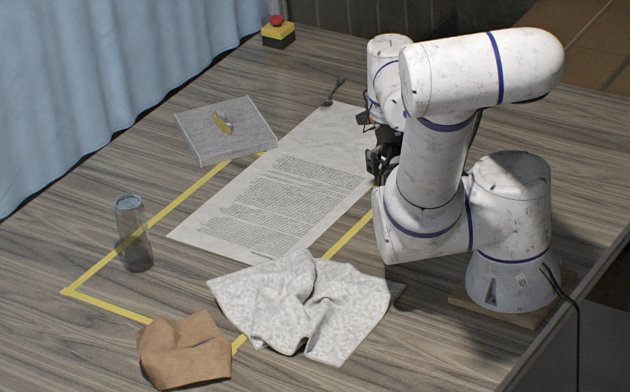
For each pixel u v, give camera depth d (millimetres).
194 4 3950
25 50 3447
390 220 2871
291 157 3634
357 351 2995
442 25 5853
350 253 3279
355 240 3319
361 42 4106
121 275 3284
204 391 2933
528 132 3637
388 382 2908
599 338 3996
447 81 2361
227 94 3926
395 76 2964
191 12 3946
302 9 4981
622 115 3665
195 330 3093
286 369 2967
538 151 3561
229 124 3718
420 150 2571
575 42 4751
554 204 3369
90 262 3336
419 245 2897
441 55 2367
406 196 2772
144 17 3786
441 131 2479
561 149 3560
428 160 2590
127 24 3753
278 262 3265
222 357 2973
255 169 3602
